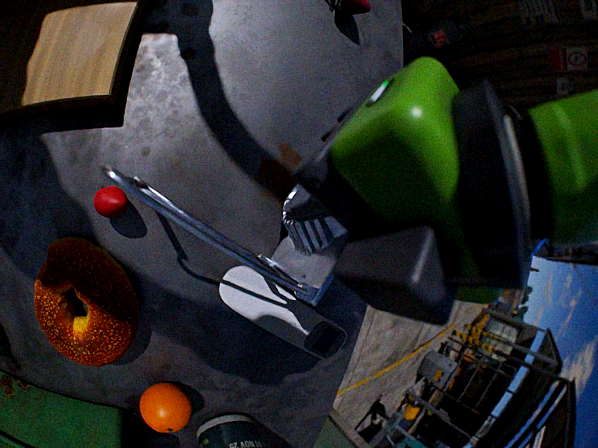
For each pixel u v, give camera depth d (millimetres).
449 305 54
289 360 222
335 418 1542
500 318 4668
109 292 105
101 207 97
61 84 67
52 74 61
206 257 162
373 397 2190
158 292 144
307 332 176
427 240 50
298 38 166
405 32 1469
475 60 1448
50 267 82
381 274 55
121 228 125
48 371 84
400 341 2143
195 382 168
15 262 73
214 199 158
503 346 3660
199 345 167
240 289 157
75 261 92
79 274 93
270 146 173
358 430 2319
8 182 64
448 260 54
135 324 120
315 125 192
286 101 173
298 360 229
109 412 109
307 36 170
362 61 208
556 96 1104
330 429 1417
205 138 147
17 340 67
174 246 148
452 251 56
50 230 93
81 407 92
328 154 64
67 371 97
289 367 224
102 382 117
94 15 62
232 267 174
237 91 151
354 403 1969
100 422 92
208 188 155
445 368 2430
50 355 89
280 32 156
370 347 1818
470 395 2439
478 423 3861
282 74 166
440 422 4532
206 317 167
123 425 107
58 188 93
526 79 1235
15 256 73
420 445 1722
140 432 135
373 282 57
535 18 528
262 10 142
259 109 163
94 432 78
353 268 66
